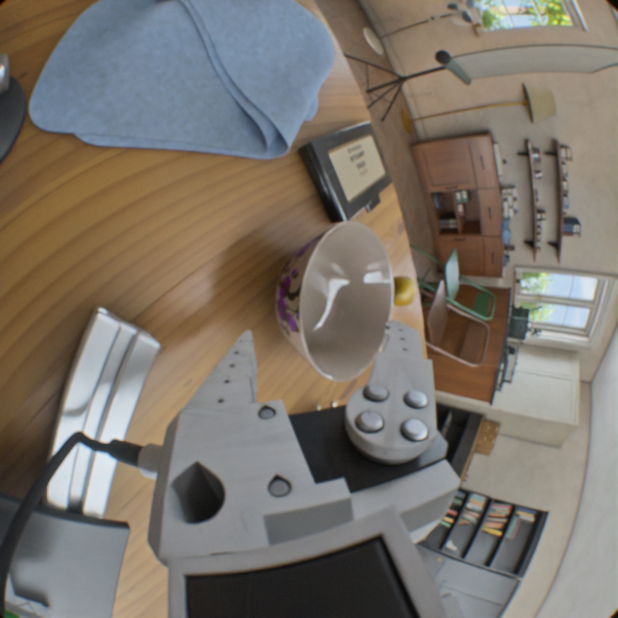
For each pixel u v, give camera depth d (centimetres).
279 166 16.1
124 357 8.3
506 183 197.0
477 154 169.9
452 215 248.3
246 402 7.0
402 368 6.8
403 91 198.3
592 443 161.7
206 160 12.4
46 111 5.4
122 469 10.4
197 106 11.0
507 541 150.7
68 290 8.4
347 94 20.4
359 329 19.3
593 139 99.4
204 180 12.6
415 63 168.1
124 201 9.8
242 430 5.3
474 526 187.4
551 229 187.5
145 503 11.2
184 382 13.2
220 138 12.5
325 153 16.8
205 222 13.1
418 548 181.0
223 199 13.6
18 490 5.4
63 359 8.4
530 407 221.3
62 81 5.3
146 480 11.4
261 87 12.5
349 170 18.9
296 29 11.7
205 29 8.3
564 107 103.2
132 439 10.9
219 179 13.2
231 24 8.9
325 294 19.5
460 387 183.2
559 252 179.1
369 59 153.6
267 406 6.1
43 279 7.5
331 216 19.8
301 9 10.6
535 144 149.5
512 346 162.1
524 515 152.2
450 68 74.5
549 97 95.5
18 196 5.8
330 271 19.2
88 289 9.1
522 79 114.7
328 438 5.6
